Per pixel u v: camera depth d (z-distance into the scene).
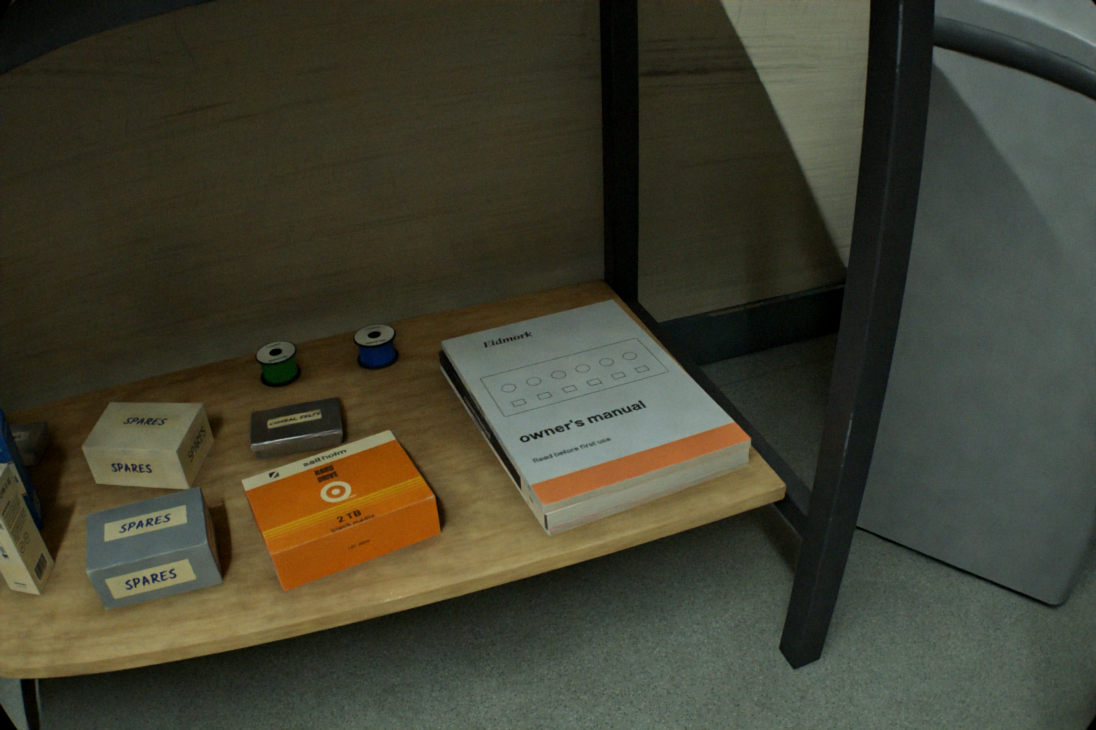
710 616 0.943
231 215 1.001
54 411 0.953
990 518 0.892
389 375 0.994
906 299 0.853
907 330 0.868
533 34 1.017
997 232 0.754
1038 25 0.624
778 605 0.949
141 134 0.909
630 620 0.945
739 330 1.348
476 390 0.901
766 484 0.814
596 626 0.940
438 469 0.852
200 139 0.940
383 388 0.972
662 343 1.062
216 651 0.677
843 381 0.689
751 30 1.109
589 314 1.021
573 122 1.095
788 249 1.319
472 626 0.946
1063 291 0.730
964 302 0.810
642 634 0.927
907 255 0.620
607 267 1.147
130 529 0.710
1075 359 0.748
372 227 1.075
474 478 0.839
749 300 1.343
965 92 0.712
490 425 0.860
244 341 1.089
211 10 0.867
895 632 0.898
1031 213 0.720
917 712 0.801
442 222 1.105
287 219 1.030
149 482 0.831
